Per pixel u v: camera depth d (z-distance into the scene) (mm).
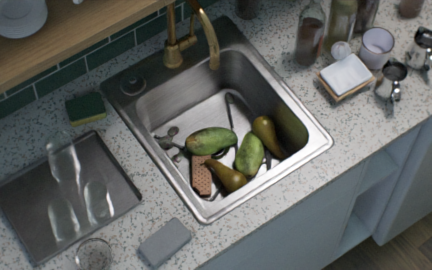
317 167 2163
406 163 2531
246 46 2344
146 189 2126
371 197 2801
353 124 2228
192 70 2316
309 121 2228
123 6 1805
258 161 2305
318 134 2209
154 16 2283
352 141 2203
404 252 3040
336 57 2253
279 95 2268
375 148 2193
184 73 2303
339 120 2233
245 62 2345
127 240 2058
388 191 2673
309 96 2269
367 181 2505
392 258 3028
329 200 2347
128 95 2260
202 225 2078
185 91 2369
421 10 2417
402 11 2393
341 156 2180
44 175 2140
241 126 2417
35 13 1733
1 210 2092
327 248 2733
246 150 2317
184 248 2049
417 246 3052
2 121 2217
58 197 2110
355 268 3007
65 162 2159
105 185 2128
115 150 2180
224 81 2448
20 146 2181
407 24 2392
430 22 2397
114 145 2187
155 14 2279
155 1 1813
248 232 2072
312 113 2243
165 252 2021
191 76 2334
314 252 2672
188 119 2426
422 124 2345
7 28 1719
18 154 2170
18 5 1755
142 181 2137
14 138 2193
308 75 2302
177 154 2363
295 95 2265
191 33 2262
